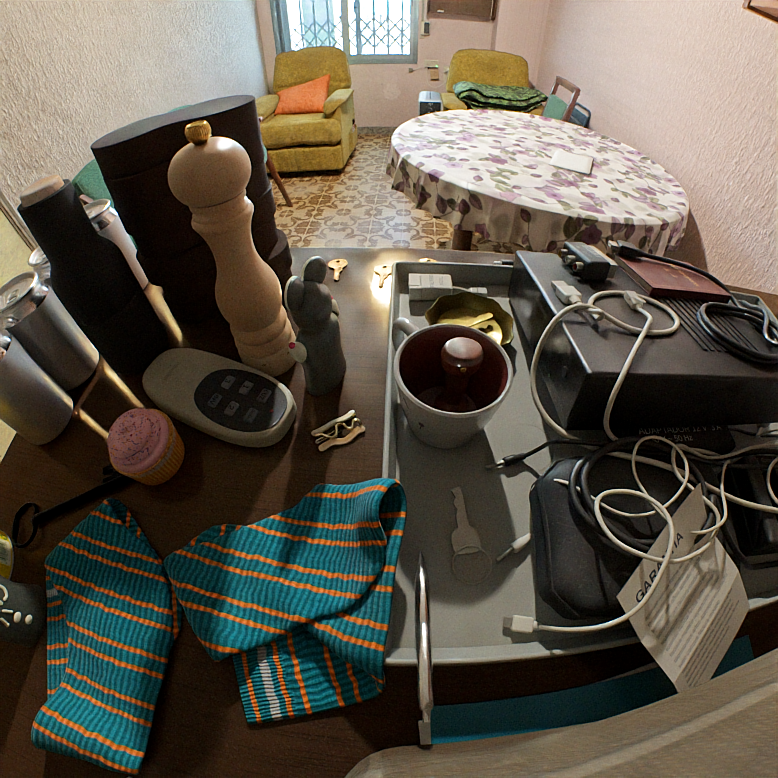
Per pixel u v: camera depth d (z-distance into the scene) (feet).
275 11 8.009
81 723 0.466
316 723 0.580
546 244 3.118
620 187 3.454
